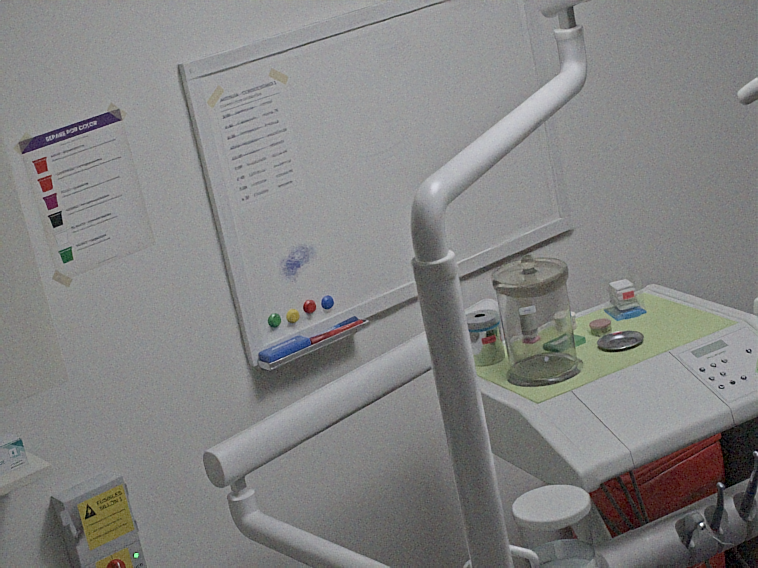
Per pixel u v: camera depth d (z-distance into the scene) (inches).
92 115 119.02
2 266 102.92
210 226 126.36
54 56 116.59
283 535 110.04
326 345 131.44
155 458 126.20
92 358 121.72
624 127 152.05
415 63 135.66
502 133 94.79
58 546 122.14
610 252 153.17
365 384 120.77
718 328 121.05
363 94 132.88
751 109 162.42
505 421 115.82
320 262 132.56
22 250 103.60
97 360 122.00
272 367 128.54
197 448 128.40
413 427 141.51
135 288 123.12
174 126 123.25
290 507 134.68
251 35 126.25
